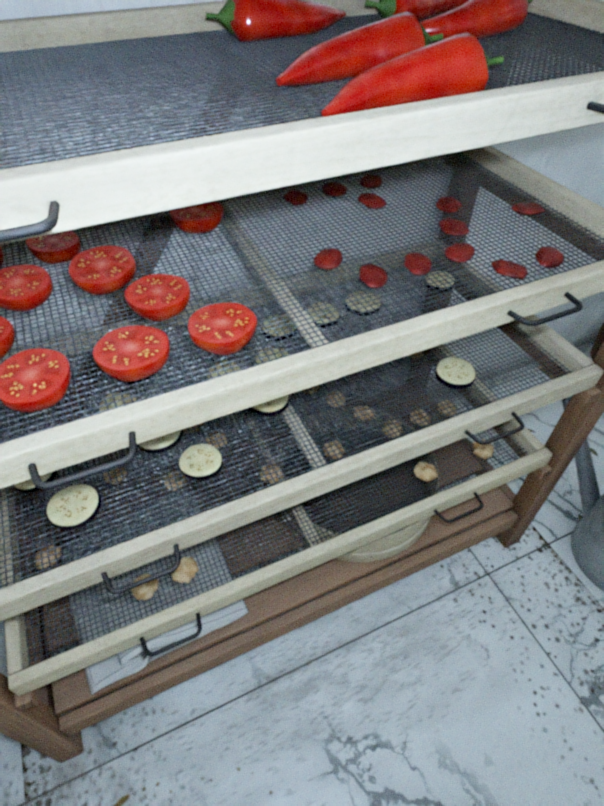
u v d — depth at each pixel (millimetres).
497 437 680
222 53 530
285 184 339
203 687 944
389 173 881
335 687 944
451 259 623
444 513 1033
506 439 947
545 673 960
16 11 548
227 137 312
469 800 832
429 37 469
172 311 529
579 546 1098
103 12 555
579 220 691
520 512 1040
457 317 516
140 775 854
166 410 432
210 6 585
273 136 316
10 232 260
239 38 553
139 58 522
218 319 509
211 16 542
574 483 1249
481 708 921
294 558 762
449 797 834
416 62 395
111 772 857
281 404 722
